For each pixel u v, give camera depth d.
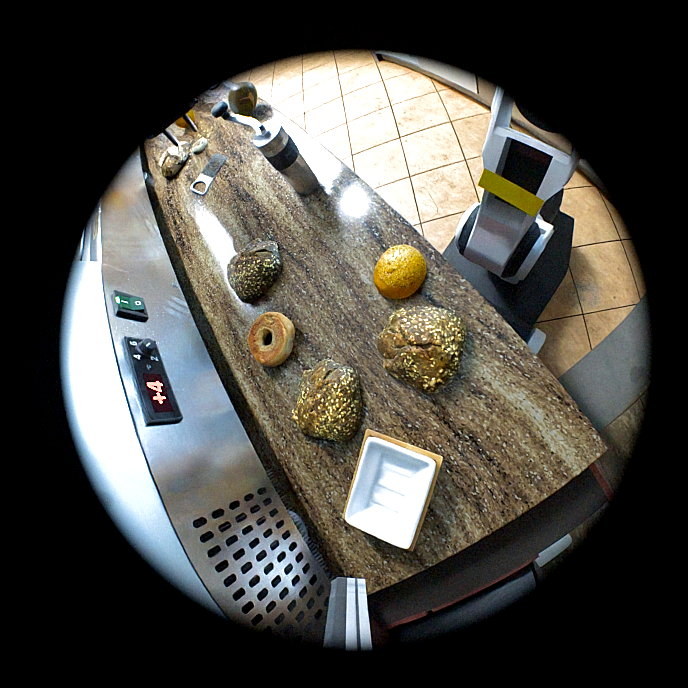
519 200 0.427
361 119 1.501
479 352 0.325
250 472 0.302
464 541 0.302
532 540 0.302
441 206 1.260
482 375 0.321
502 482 0.297
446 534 0.310
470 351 0.329
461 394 0.327
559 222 0.896
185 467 0.238
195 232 0.552
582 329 0.988
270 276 0.434
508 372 0.311
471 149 1.237
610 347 0.936
